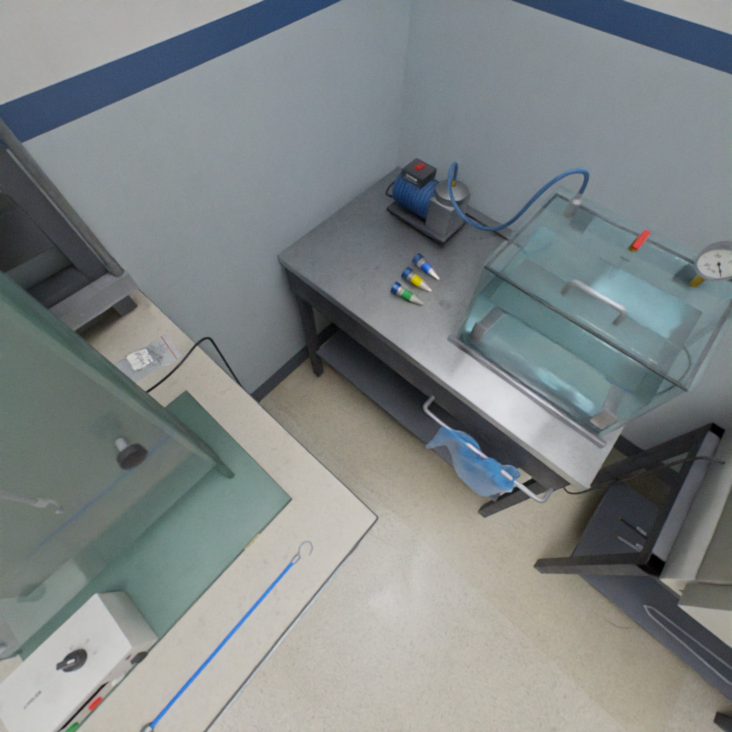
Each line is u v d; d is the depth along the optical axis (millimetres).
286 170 1016
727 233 870
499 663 1251
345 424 1636
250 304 1237
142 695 538
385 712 1189
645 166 890
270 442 714
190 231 903
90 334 821
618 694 1220
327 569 615
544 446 840
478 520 1459
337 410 1666
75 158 650
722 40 694
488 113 1051
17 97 557
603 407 657
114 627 492
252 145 892
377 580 1358
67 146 632
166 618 557
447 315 1005
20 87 553
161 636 549
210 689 542
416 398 1463
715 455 949
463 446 968
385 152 1301
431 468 1551
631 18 752
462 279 1064
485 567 1383
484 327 706
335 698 1203
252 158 913
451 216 1042
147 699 536
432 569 1377
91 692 466
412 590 1345
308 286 1103
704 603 686
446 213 1036
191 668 553
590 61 834
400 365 1033
